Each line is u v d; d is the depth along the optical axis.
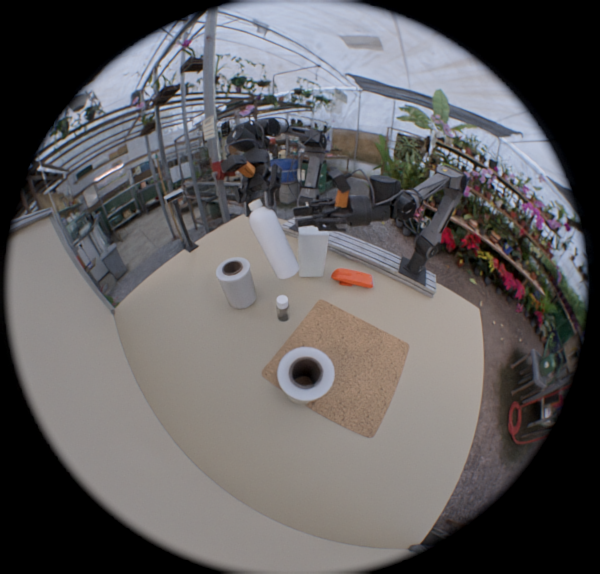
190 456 0.226
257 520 0.110
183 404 0.322
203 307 0.538
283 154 5.245
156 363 0.387
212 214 2.136
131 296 0.560
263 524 0.101
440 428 0.249
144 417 0.226
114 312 0.484
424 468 0.179
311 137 0.457
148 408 0.277
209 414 0.317
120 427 0.125
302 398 0.253
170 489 0.086
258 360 0.428
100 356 0.223
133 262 1.920
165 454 0.170
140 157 2.637
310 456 0.262
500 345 0.957
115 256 1.501
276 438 0.293
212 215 2.151
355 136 4.031
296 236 0.801
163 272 0.662
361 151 4.321
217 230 0.890
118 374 0.259
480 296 1.480
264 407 0.345
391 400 0.337
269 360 0.429
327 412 0.333
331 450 0.270
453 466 0.142
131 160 2.435
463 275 1.755
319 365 0.289
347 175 0.302
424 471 0.172
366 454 0.252
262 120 0.311
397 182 0.293
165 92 0.431
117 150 1.763
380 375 0.387
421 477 0.161
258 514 0.133
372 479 0.198
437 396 0.319
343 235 0.768
